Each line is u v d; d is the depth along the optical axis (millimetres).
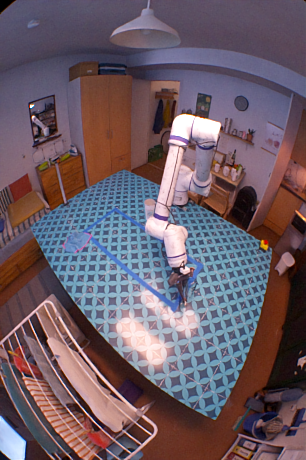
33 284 1597
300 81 842
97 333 1391
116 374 1141
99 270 982
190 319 819
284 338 1243
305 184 2143
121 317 798
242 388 1032
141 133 3431
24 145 1667
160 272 1017
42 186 2018
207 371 621
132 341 717
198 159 969
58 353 514
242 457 349
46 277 1705
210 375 605
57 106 1797
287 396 548
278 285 1877
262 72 1133
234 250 1185
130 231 1237
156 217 919
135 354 672
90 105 1818
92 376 641
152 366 637
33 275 1687
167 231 784
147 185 1717
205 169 1038
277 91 1429
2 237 1322
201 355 682
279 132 1791
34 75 1151
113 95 2005
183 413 912
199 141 808
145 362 649
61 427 282
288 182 2395
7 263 1406
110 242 1147
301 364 695
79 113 1818
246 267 1079
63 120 2029
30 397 364
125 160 2962
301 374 611
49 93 1550
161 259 1086
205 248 1179
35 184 2148
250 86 1702
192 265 1070
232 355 670
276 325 1475
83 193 1553
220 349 699
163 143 4521
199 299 905
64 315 1410
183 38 1164
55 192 2147
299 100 1176
